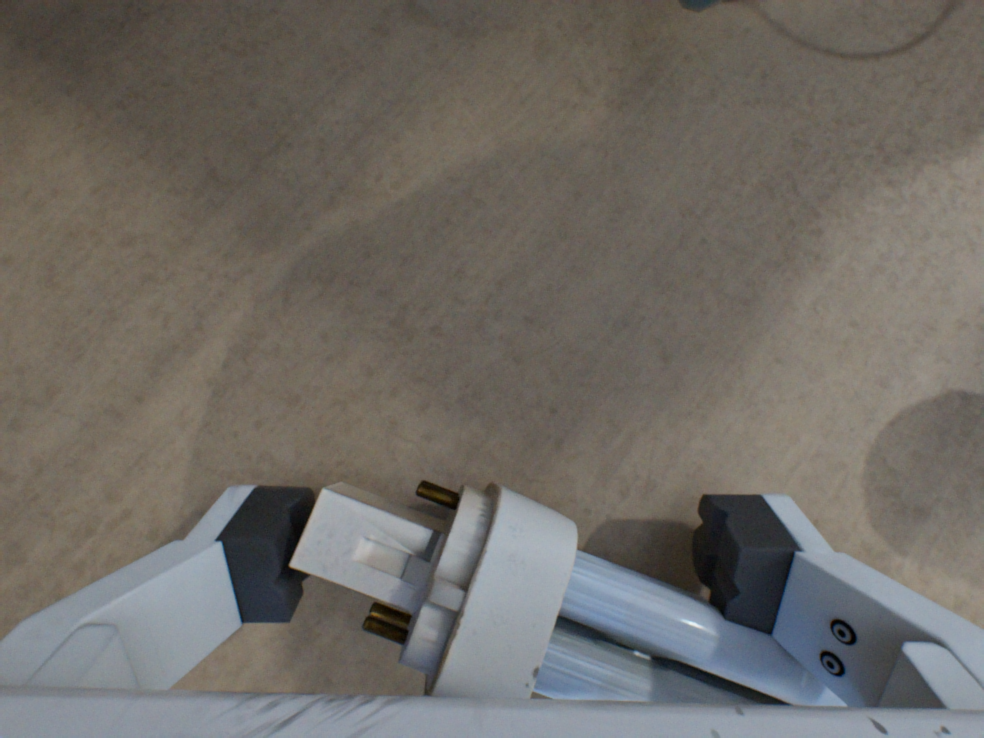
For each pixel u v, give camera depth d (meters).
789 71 0.132
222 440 0.113
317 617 0.107
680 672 0.096
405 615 0.094
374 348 0.118
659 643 0.085
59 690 0.052
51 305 0.118
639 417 0.115
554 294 0.120
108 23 0.132
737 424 0.115
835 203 0.125
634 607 0.085
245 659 0.105
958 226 0.125
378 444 0.114
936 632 0.066
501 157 0.127
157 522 0.110
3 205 0.123
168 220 0.123
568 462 0.113
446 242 0.122
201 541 0.083
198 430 0.114
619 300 0.120
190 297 0.119
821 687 0.085
